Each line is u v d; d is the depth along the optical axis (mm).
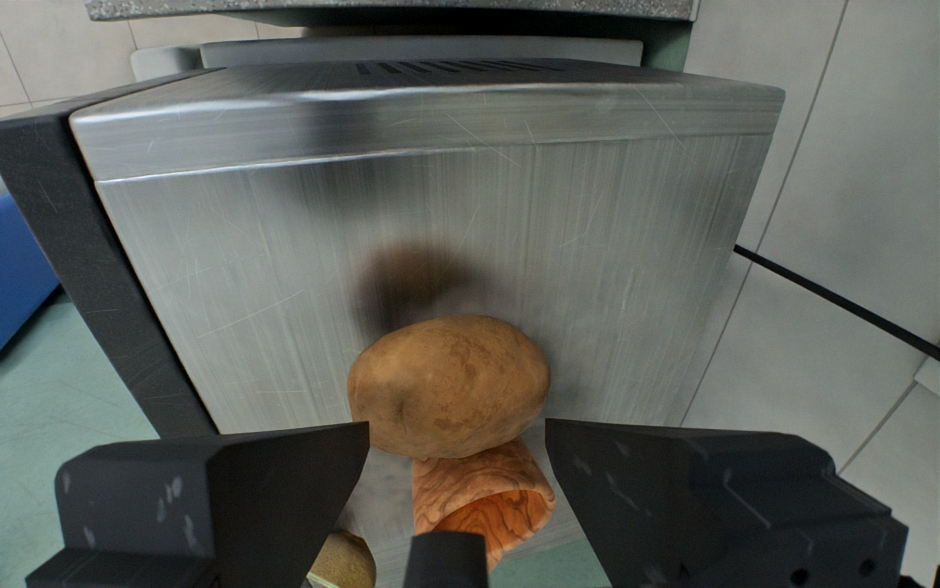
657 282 243
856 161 256
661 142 191
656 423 337
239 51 334
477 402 156
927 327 229
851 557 51
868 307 263
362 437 129
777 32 293
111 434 716
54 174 130
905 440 247
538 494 241
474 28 1025
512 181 181
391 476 272
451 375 151
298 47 346
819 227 290
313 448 97
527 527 247
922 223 224
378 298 194
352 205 166
